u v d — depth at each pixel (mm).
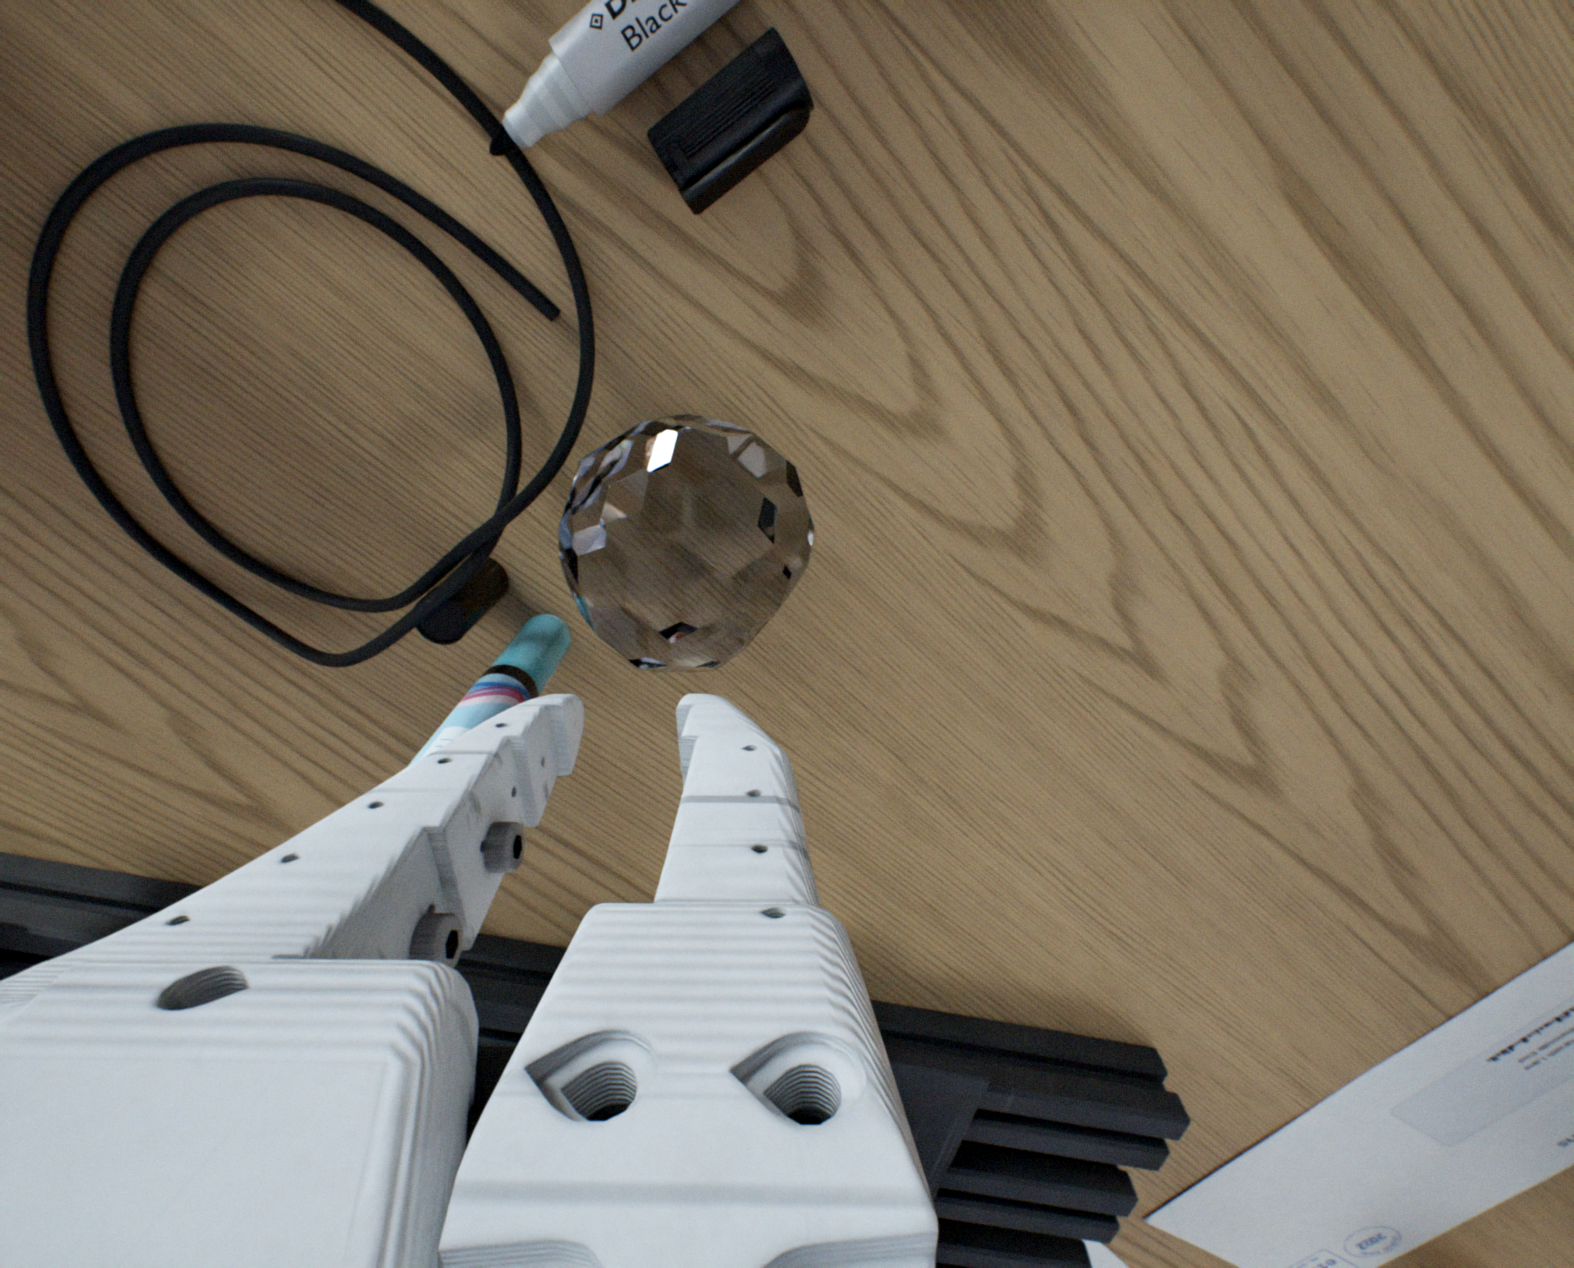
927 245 184
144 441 208
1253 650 225
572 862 267
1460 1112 302
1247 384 195
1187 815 250
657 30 157
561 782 253
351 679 240
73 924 253
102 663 241
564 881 271
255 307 196
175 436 210
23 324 199
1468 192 176
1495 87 168
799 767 248
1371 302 186
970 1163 286
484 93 175
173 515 220
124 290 191
